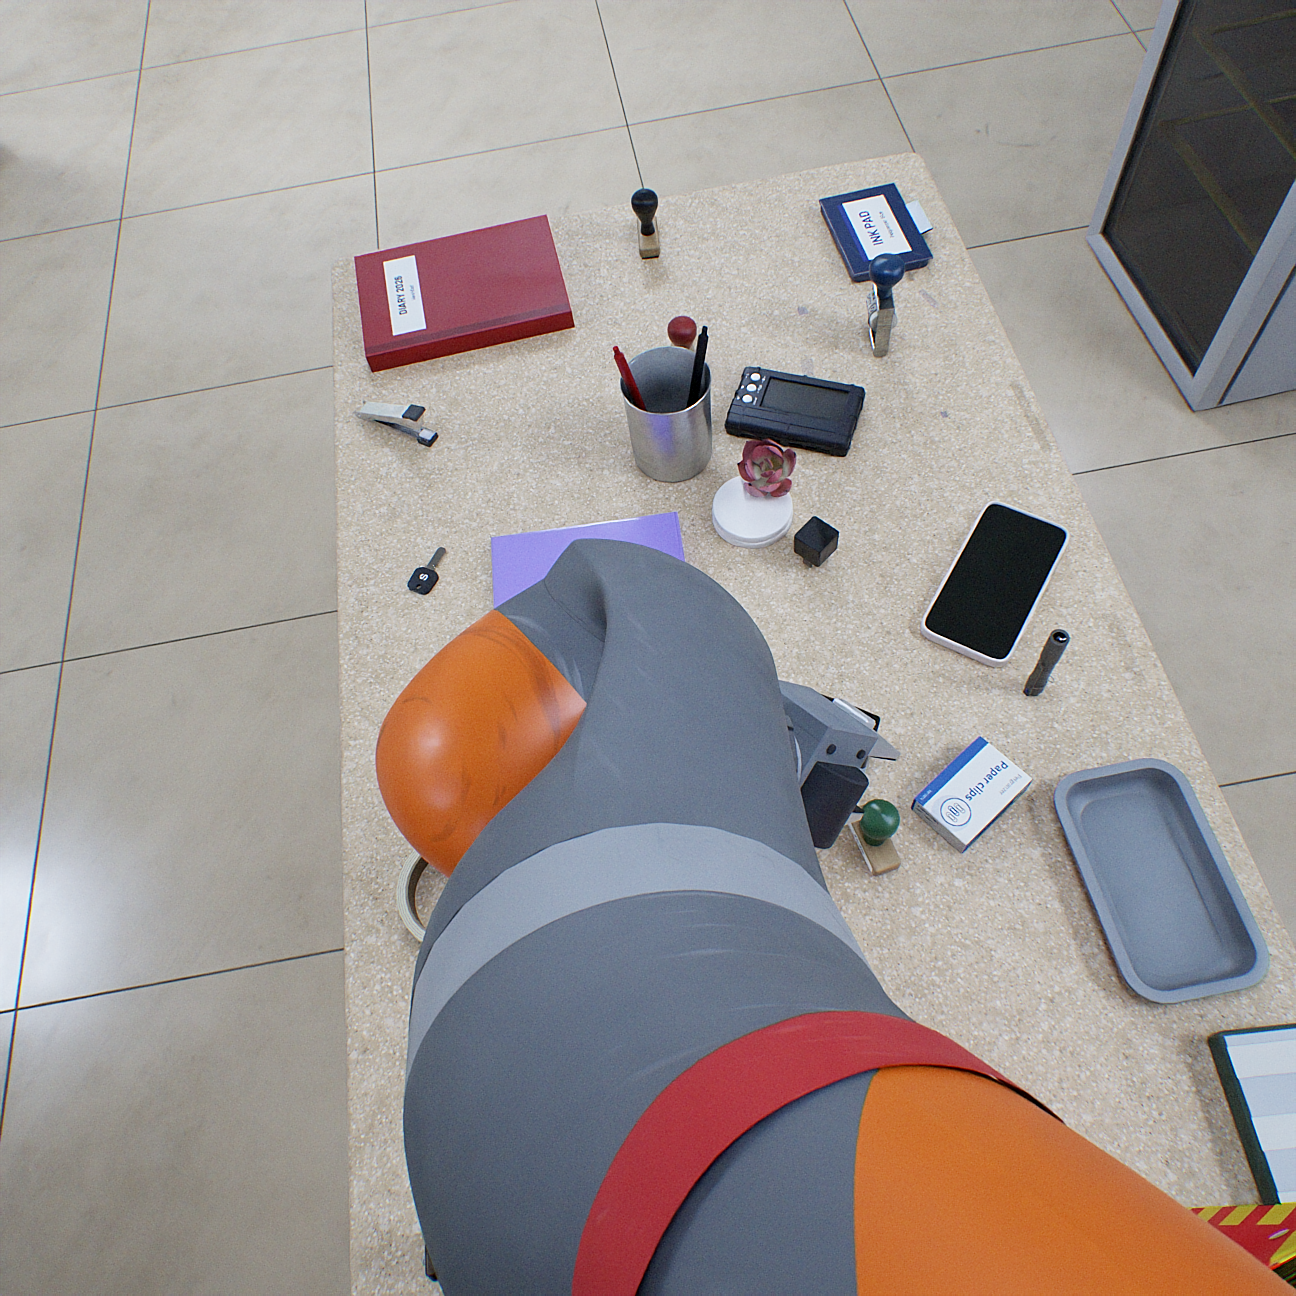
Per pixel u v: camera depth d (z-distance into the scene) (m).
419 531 0.990
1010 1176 0.161
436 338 1.081
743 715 0.364
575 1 2.772
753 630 0.433
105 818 1.729
